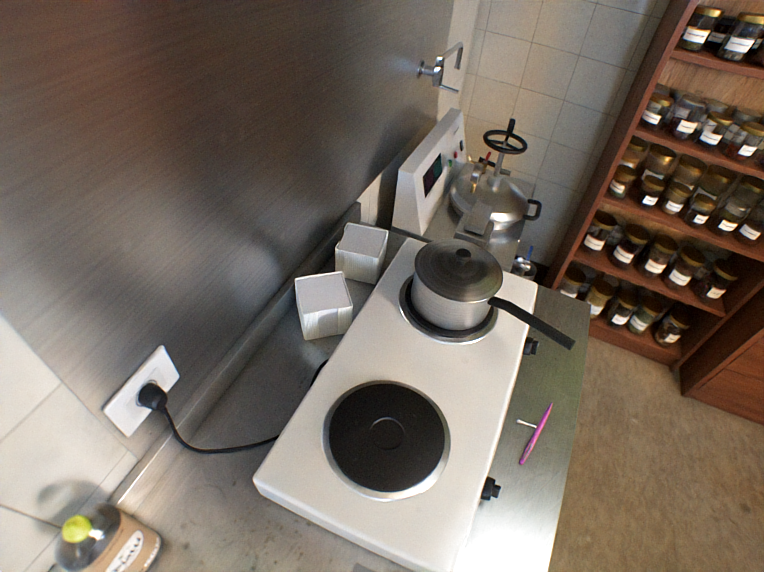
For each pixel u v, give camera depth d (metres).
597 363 1.957
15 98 0.284
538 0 1.448
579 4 1.397
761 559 1.363
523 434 0.741
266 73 0.562
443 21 1.203
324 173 0.859
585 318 0.948
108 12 0.323
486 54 1.676
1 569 0.420
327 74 0.716
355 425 0.636
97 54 0.329
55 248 0.361
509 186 1.326
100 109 0.353
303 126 0.712
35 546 0.451
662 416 1.763
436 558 0.518
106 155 0.379
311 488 0.574
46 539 0.464
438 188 1.333
